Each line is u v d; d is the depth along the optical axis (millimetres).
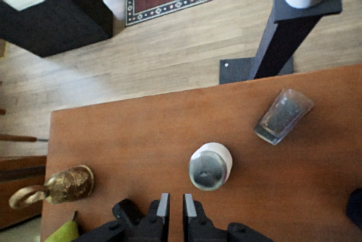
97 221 299
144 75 1357
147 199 275
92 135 331
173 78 1270
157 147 283
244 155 239
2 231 786
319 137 215
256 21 1137
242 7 1183
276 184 222
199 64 1221
